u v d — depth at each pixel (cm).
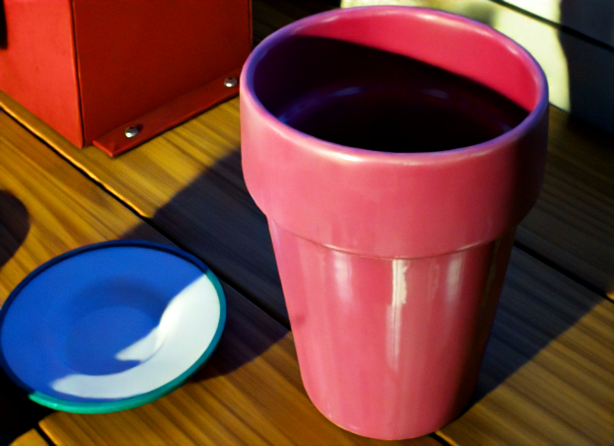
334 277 46.4
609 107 73.2
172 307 56.9
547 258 62.0
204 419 52.2
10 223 66.0
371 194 43.1
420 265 45.2
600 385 53.3
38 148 73.2
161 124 74.3
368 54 54.9
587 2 72.1
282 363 55.3
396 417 49.8
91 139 72.9
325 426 51.7
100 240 64.3
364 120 55.4
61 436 51.3
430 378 48.8
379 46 54.8
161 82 76.0
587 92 74.3
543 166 47.2
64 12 69.1
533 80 48.7
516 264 61.5
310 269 47.1
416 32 54.2
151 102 75.8
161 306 57.4
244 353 56.0
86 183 69.4
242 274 61.4
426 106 54.9
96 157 72.0
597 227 64.2
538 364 54.7
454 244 44.1
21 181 69.8
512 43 50.9
